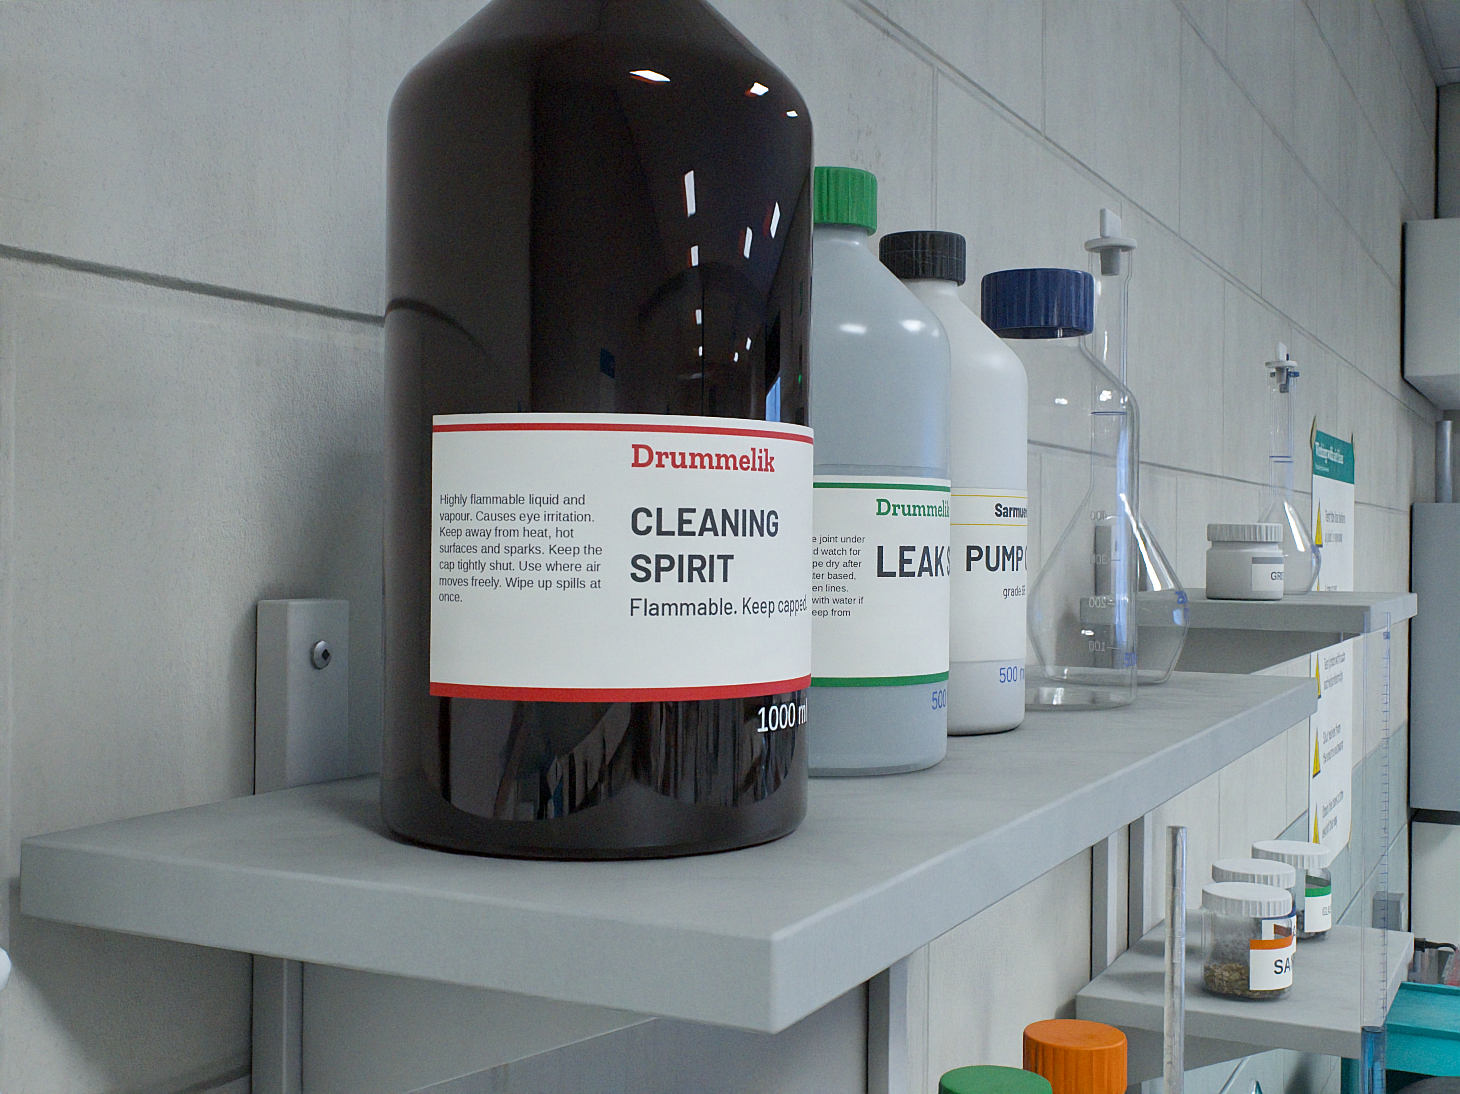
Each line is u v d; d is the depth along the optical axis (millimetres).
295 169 474
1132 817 516
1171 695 752
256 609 461
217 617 448
